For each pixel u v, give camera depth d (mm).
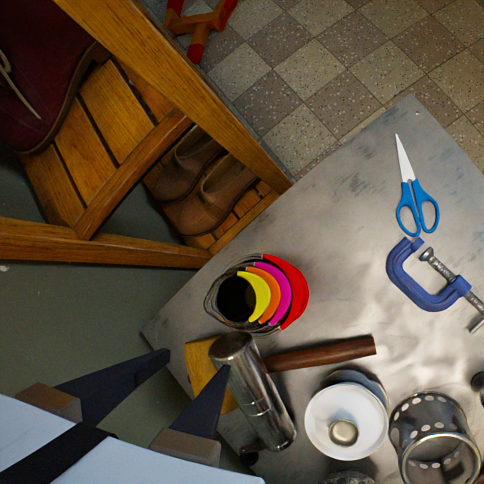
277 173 556
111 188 311
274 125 1132
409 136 341
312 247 360
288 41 1098
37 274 281
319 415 311
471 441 277
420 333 359
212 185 641
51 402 74
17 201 301
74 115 307
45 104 277
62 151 312
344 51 1088
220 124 345
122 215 535
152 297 472
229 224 669
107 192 312
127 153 305
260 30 1100
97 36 160
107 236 380
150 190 676
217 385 130
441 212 346
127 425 285
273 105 1126
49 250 286
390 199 349
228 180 638
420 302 342
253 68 1117
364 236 354
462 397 362
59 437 58
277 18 1091
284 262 288
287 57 1106
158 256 499
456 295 335
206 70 1130
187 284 374
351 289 360
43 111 279
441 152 340
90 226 320
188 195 668
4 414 57
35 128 284
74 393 86
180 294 376
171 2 1038
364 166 348
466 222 345
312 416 316
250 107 1132
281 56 1106
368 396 311
